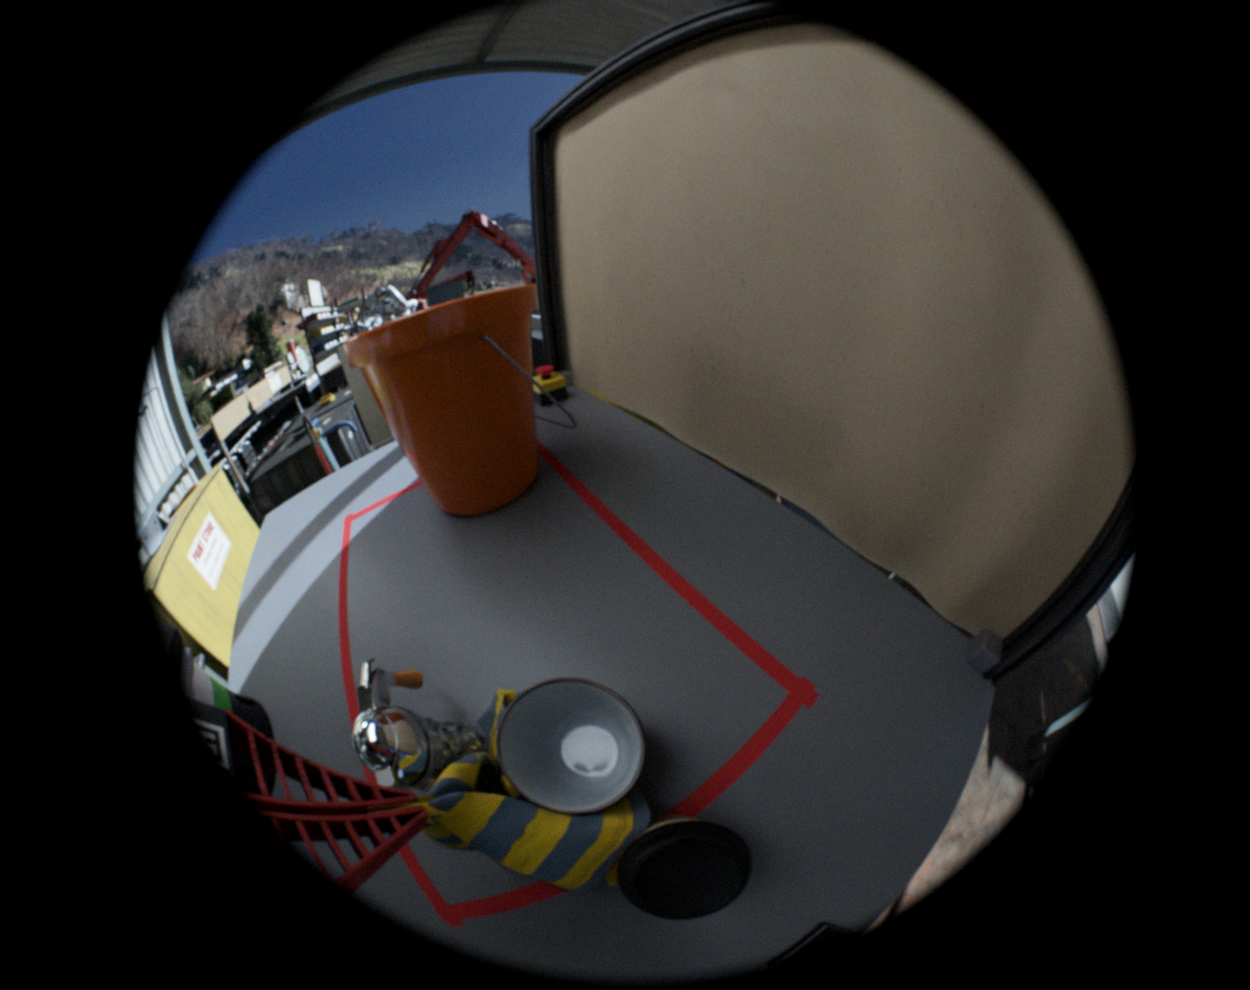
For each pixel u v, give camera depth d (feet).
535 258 1.899
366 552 1.081
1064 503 0.256
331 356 7.376
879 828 0.255
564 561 1.108
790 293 0.902
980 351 0.432
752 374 1.205
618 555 1.130
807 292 0.850
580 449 1.706
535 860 0.193
